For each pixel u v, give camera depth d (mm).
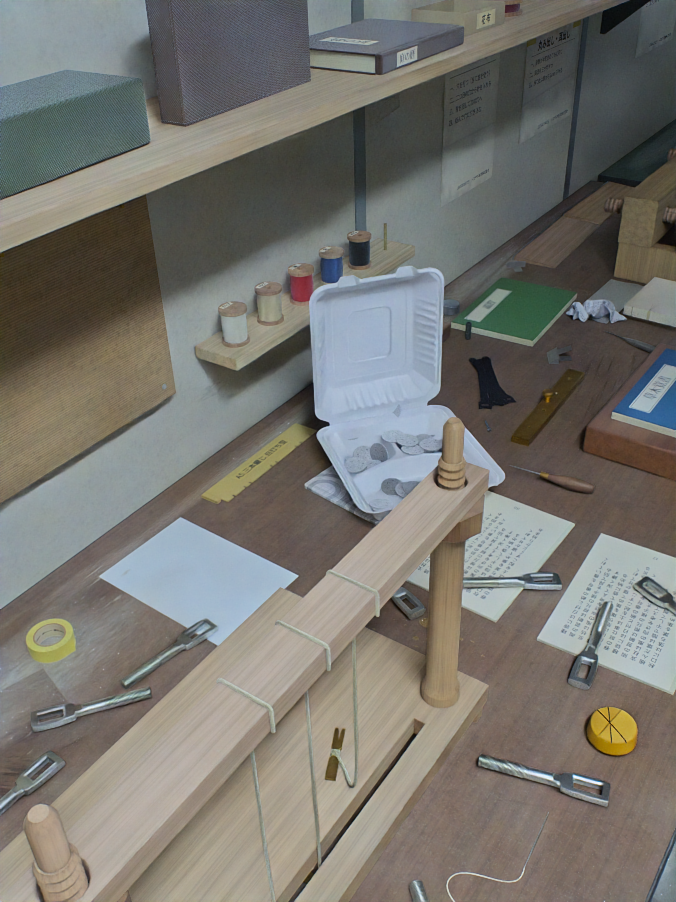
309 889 717
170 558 1118
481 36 1262
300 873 735
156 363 1130
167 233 1104
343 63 1093
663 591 1026
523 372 1479
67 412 1031
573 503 1187
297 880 734
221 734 530
